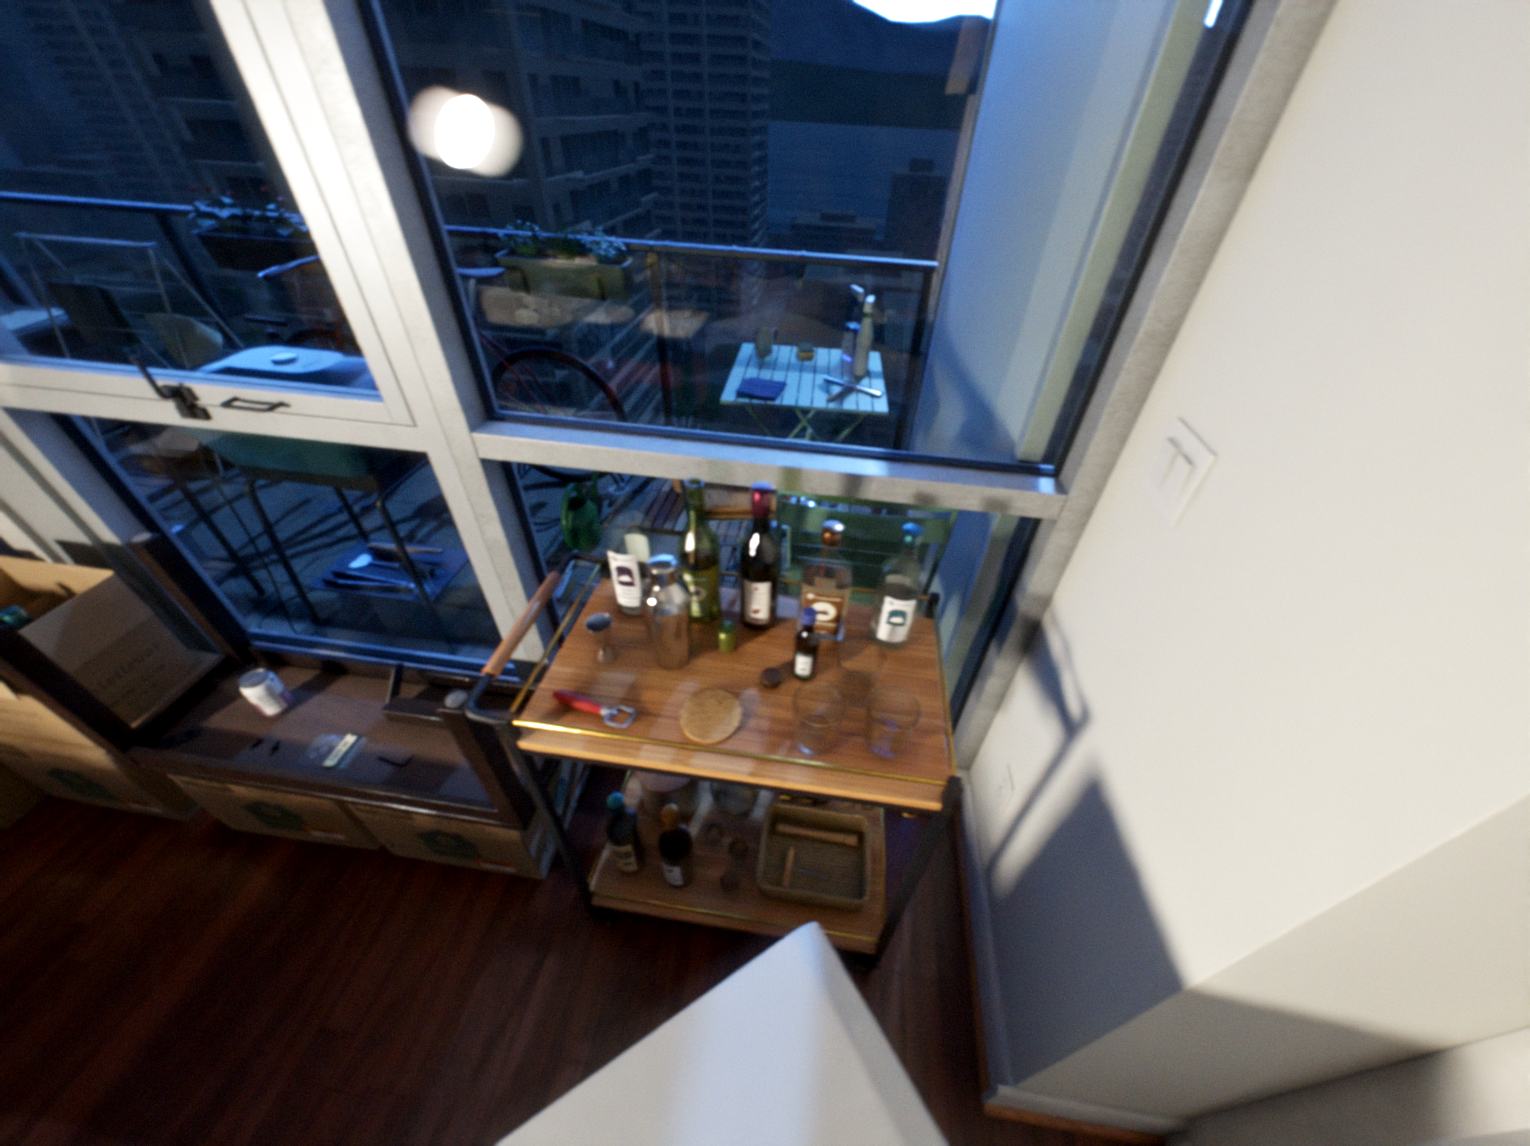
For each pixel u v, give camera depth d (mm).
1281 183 654
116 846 1456
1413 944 517
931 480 1036
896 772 848
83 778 1412
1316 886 509
